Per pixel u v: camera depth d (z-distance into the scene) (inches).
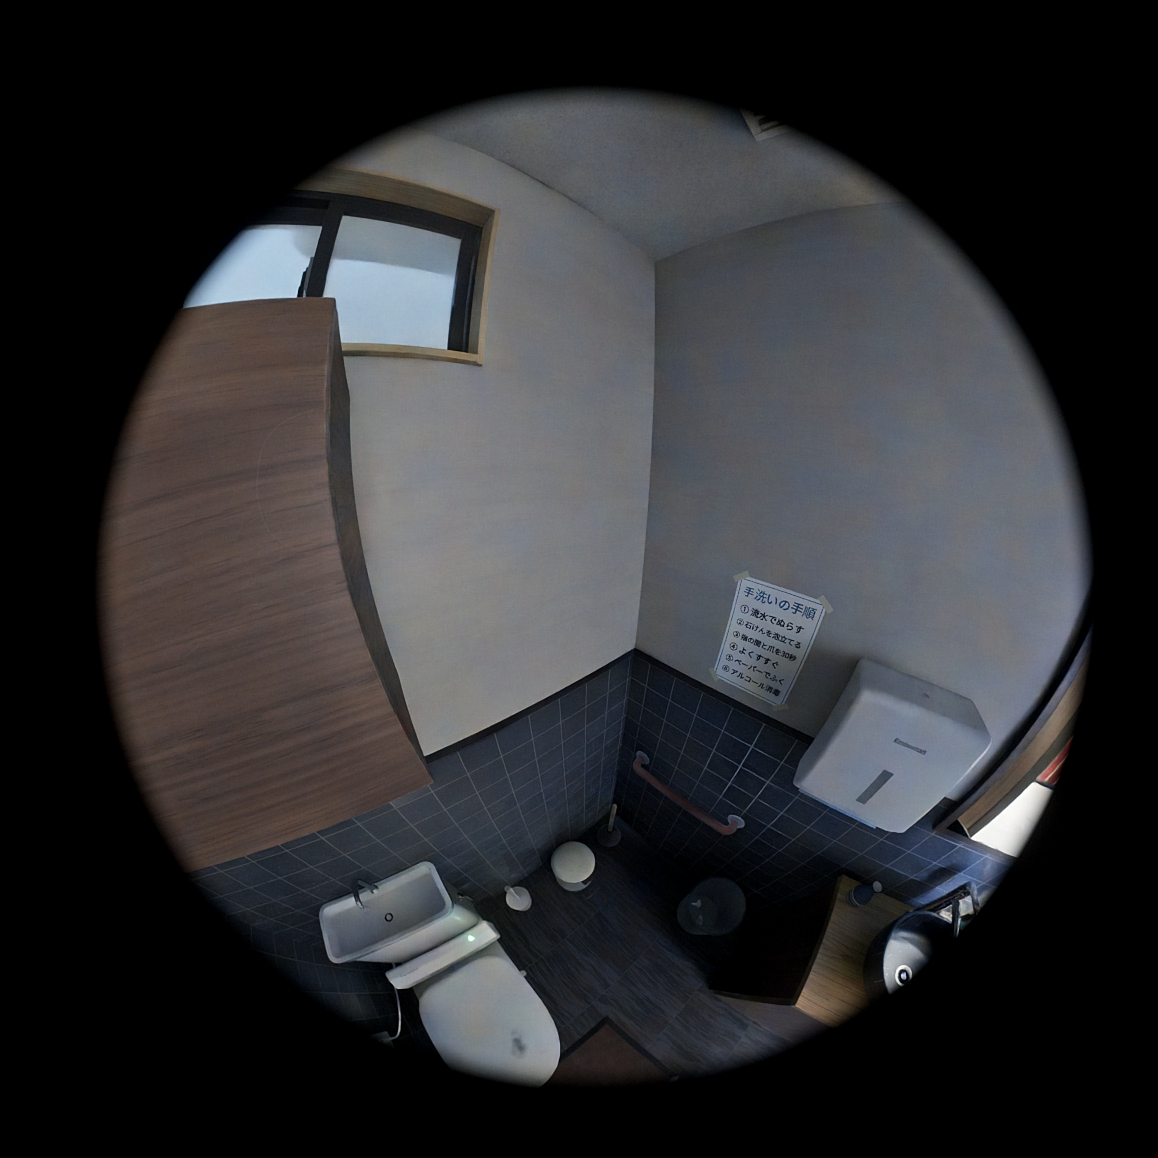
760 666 23.29
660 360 22.73
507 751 24.77
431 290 10.59
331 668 5.80
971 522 8.32
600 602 28.14
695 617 27.91
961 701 9.08
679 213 11.08
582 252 13.65
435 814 19.97
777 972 10.67
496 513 17.77
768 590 21.51
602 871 39.39
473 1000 10.17
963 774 6.69
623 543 28.01
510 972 14.59
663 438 25.45
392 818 16.59
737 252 12.82
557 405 18.13
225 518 3.05
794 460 17.27
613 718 37.97
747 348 16.60
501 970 14.62
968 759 6.62
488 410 14.95
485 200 7.55
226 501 2.98
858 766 12.97
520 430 16.94
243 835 3.13
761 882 25.23
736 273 13.97
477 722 21.28
